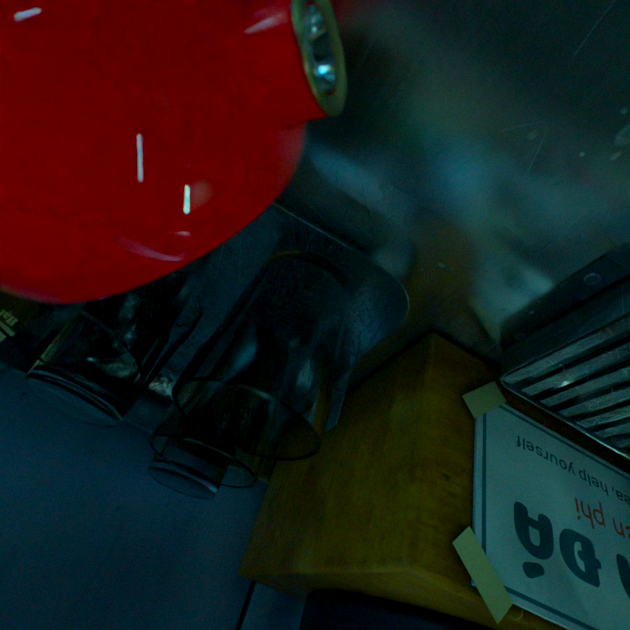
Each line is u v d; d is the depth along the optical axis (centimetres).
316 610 25.8
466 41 13.7
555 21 12.8
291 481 34.5
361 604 23.1
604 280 18.9
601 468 24.9
